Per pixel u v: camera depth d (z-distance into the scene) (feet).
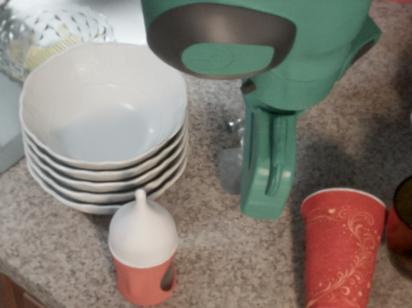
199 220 3.791
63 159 3.465
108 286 3.624
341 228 3.488
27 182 3.901
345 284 3.406
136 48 3.768
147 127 3.749
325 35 3.056
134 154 3.681
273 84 3.279
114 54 3.786
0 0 4.654
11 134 4.351
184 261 3.684
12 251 3.714
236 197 3.853
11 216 3.807
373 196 3.542
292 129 3.450
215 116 4.093
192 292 3.607
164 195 3.860
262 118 3.451
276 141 3.364
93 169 3.516
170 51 3.011
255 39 2.970
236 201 3.842
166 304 3.579
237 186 3.880
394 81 4.200
